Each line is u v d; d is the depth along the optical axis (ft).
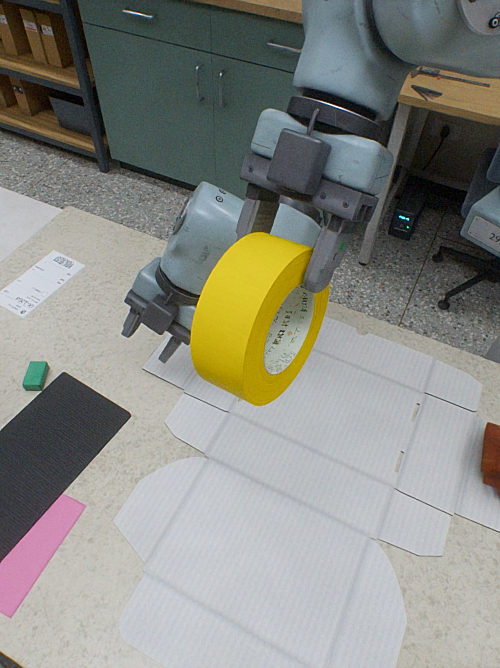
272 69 5.583
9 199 3.480
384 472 2.189
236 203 1.700
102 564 1.934
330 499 2.108
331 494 2.121
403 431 2.319
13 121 8.187
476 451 2.264
